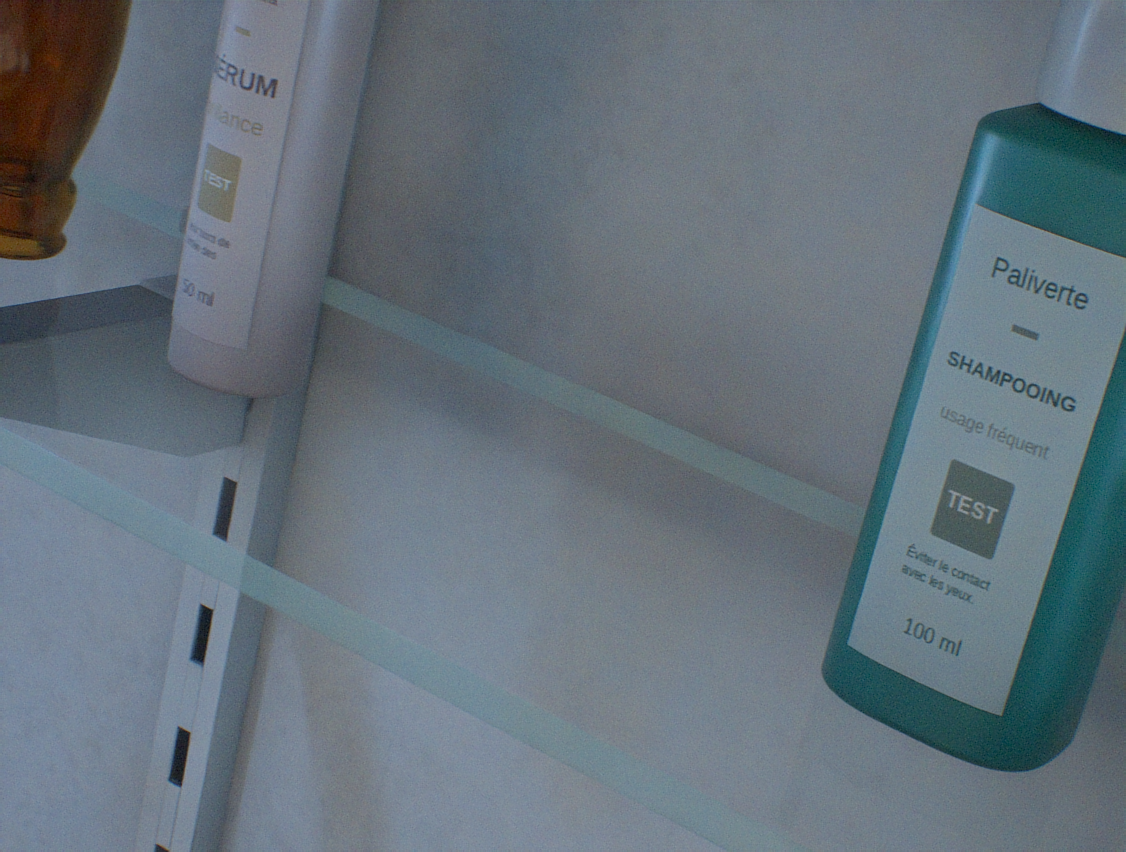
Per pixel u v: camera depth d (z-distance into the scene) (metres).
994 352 0.349
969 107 0.464
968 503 0.356
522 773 0.557
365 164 0.553
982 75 0.462
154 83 0.586
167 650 0.617
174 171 0.587
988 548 0.356
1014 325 0.347
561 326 0.529
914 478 0.361
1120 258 0.337
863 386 0.488
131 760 0.632
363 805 0.587
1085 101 0.338
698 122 0.500
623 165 0.512
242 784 0.610
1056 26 0.348
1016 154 0.343
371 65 0.547
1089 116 0.338
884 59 0.473
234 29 0.427
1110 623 0.371
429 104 0.539
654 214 0.510
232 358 0.444
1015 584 0.355
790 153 0.489
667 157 0.506
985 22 0.460
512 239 0.532
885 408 0.486
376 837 0.587
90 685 0.636
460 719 0.565
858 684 0.373
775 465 0.503
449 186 0.540
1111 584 0.361
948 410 0.356
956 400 0.355
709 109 0.498
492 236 0.535
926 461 0.359
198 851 0.611
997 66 0.460
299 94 0.427
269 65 0.424
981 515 0.355
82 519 0.627
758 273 0.498
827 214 0.486
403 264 0.551
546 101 0.521
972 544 0.357
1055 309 0.343
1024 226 0.343
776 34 0.486
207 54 0.574
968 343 0.352
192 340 0.446
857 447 0.491
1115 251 0.337
